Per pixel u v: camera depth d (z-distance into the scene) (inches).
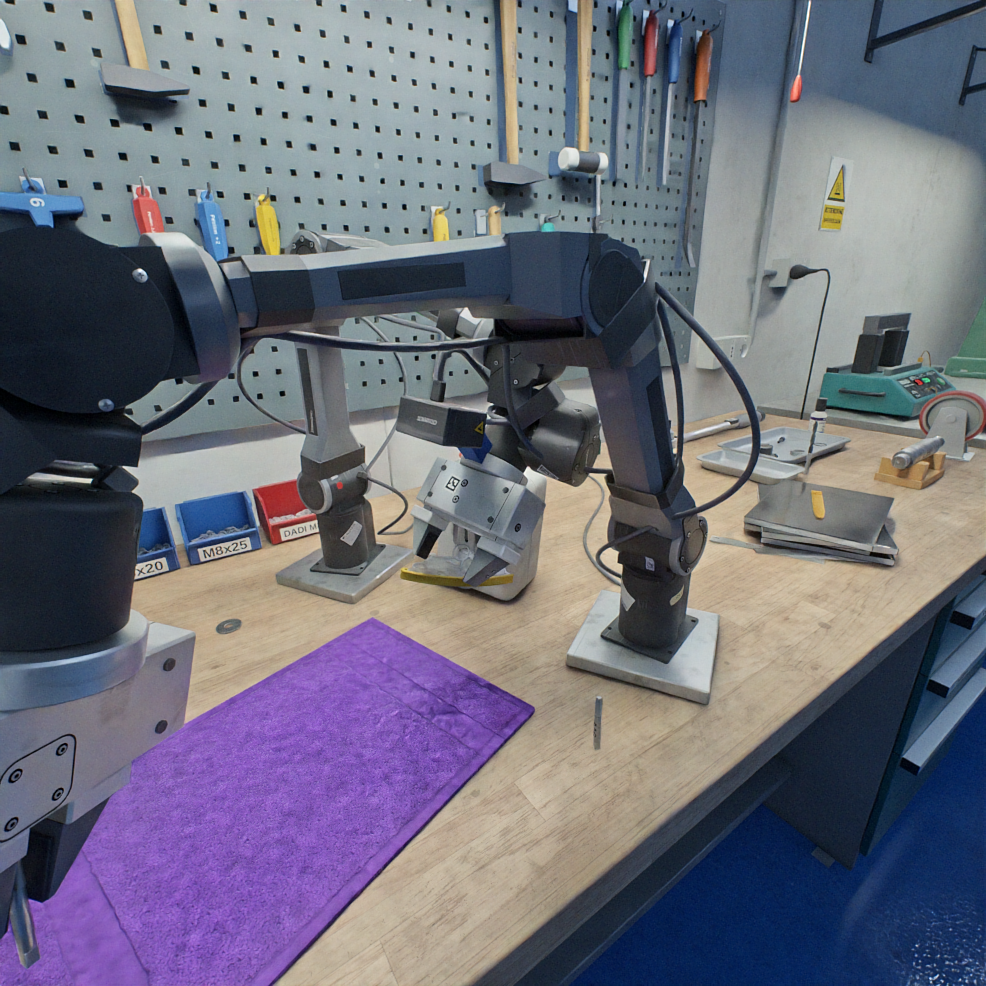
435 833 15.19
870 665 22.85
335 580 28.00
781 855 48.73
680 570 19.72
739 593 26.69
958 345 107.82
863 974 40.11
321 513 27.80
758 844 49.76
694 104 48.70
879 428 58.46
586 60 39.22
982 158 88.42
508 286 11.37
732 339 60.00
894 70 66.37
